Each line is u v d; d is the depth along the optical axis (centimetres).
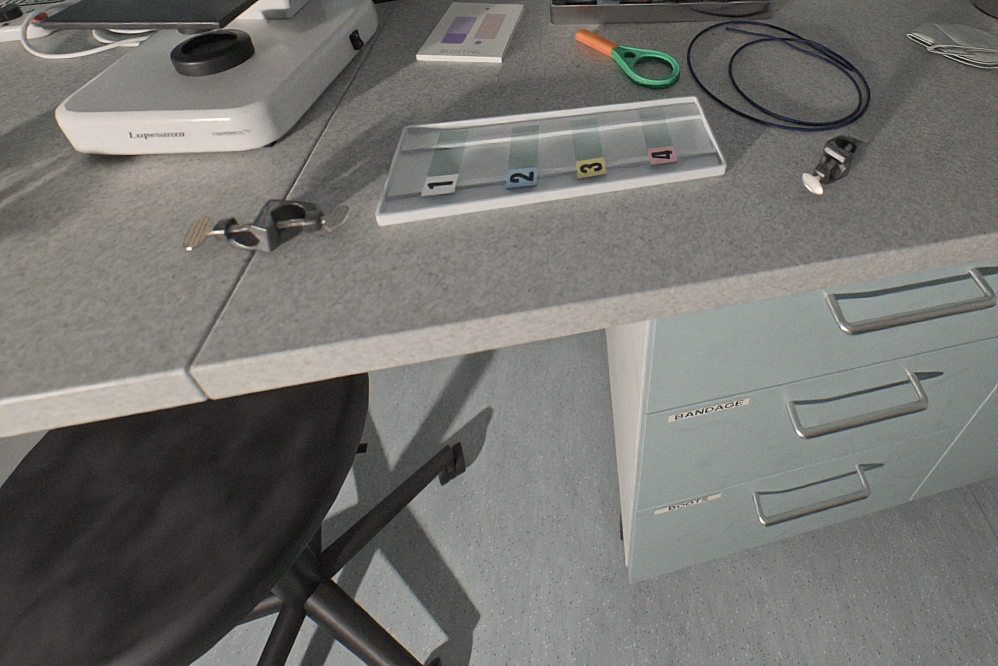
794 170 47.5
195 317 32.6
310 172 43.3
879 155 50.1
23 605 42.5
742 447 58.9
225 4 42.8
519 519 88.5
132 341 31.1
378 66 56.9
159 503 48.4
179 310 32.9
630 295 35.9
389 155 45.6
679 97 54.0
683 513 65.6
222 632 44.0
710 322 43.7
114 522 47.1
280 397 56.5
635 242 39.6
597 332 116.9
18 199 39.1
